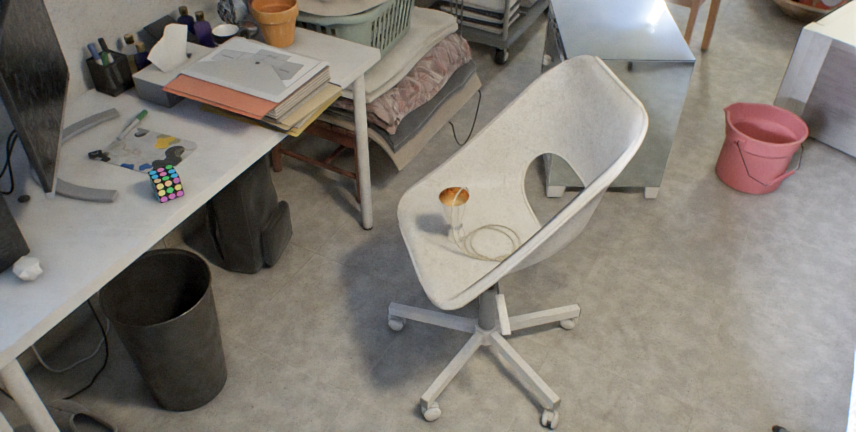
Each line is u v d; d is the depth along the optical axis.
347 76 2.095
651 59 2.409
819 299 2.418
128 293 1.981
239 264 2.450
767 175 2.773
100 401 2.095
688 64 2.419
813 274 2.508
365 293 2.427
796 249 2.605
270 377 2.163
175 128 1.880
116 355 2.223
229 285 2.452
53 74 1.725
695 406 2.094
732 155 2.805
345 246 2.603
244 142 1.833
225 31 2.158
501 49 3.538
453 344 2.263
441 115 2.801
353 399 2.105
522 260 1.665
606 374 2.178
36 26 1.656
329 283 2.462
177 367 1.918
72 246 1.536
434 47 2.824
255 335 2.286
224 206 2.293
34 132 1.465
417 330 2.306
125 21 2.085
